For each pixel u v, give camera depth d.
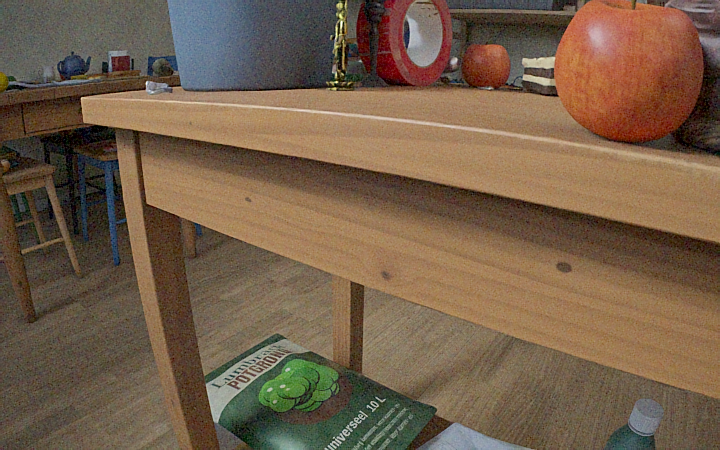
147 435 0.903
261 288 1.596
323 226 0.292
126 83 1.348
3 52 1.964
